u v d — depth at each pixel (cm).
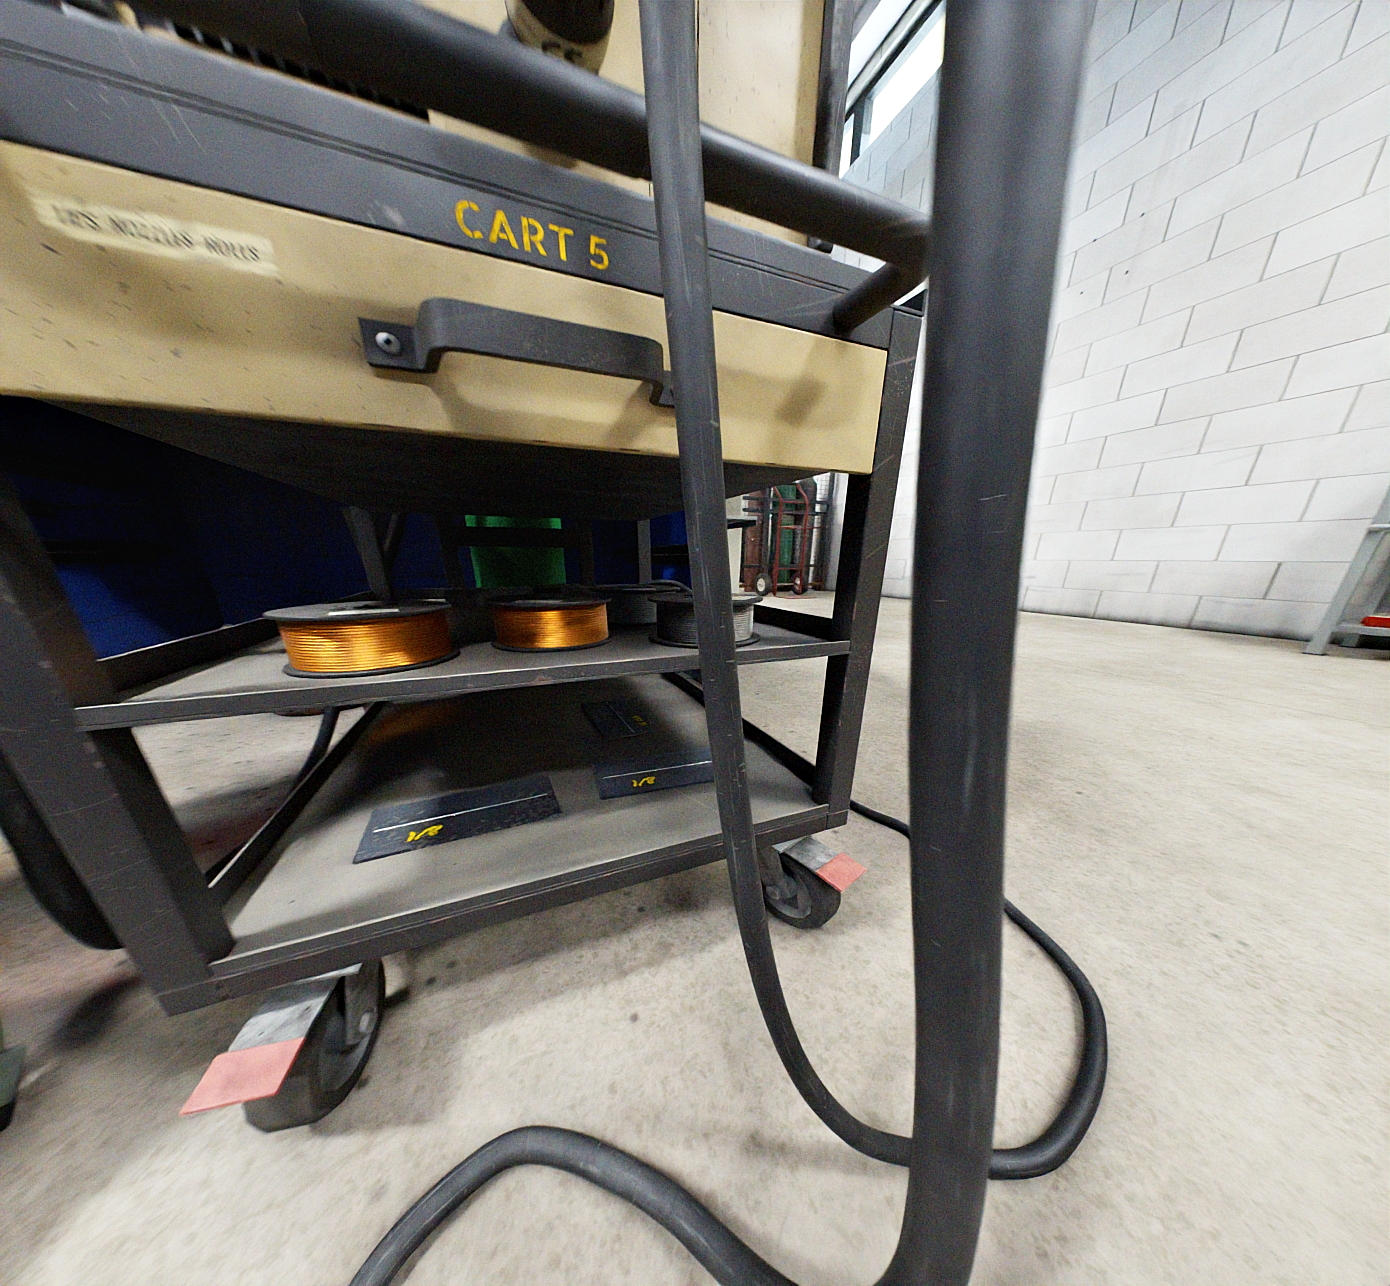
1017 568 7.0
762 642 37.1
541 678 25.3
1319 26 168.3
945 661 7.6
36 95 13.5
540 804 39.5
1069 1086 29.5
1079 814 60.9
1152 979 37.0
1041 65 5.3
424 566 172.8
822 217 17.2
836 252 398.4
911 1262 11.9
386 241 17.2
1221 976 37.3
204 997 23.7
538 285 19.4
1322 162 171.4
